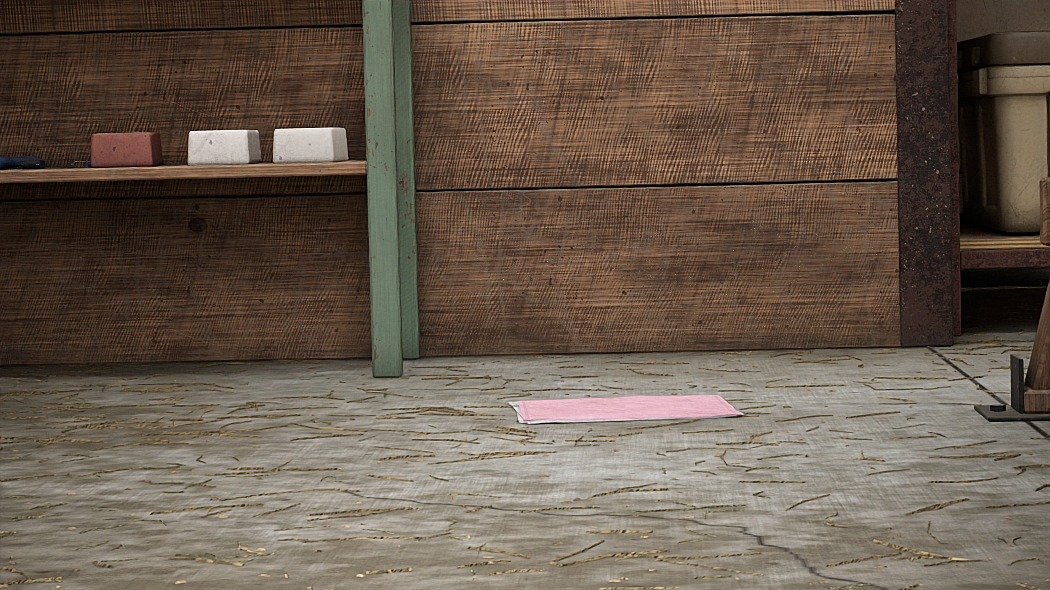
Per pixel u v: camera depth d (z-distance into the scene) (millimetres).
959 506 2669
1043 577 2242
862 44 4559
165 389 4136
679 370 4256
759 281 4590
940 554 2375
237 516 2725
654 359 4472
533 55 4583
